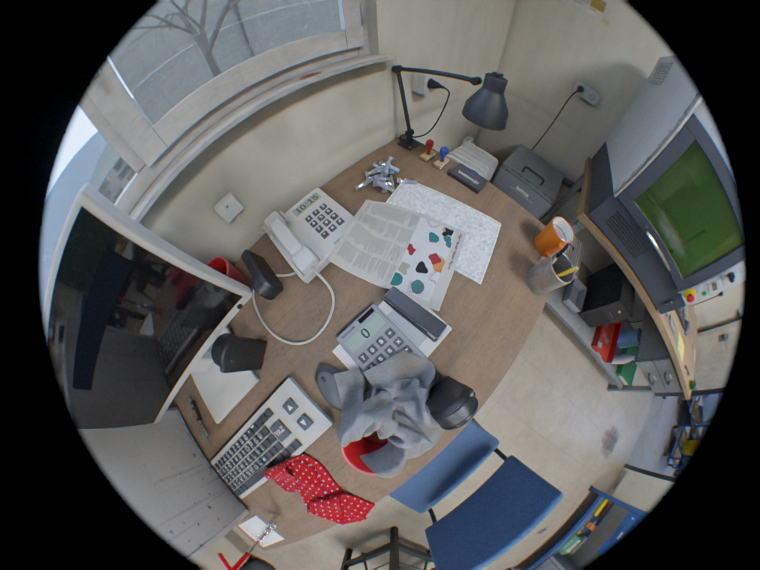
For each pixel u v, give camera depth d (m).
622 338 0.773
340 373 0.338
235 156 0.288
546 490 0.188
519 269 0.433
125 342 0.096
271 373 0.350
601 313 0.751
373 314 0.385
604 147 0.481
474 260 0.439
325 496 0.232
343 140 0.486
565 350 0.994
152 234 0.115
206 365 0.312
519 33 0.421
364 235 0.454
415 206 0.496
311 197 0.478
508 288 0.416
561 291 0.997
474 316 0.395
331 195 0.523
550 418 0.823
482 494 0.311
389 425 0.231
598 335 0.825
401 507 0.652
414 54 0.379
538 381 0.937
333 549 0.431
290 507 0.210
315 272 0.394
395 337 0.368
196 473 0.160
